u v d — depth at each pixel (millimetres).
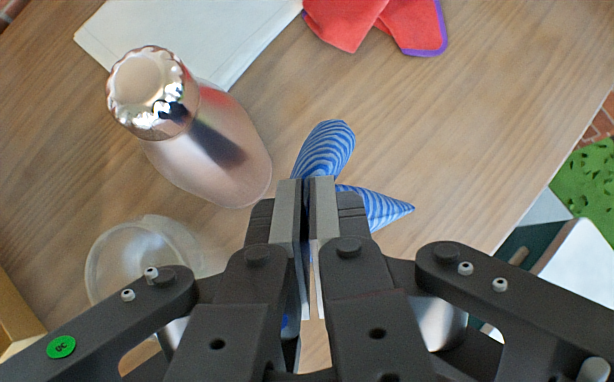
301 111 451
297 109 451
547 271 783
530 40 450
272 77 456
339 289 80
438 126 443
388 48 455
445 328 83
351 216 114
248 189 359
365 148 443
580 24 451
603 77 442
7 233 450
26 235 449
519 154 436
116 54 467
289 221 107
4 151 463
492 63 449
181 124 208
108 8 473
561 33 450
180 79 191
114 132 457
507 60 448
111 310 80
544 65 446
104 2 479
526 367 66
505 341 69
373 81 451
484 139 439
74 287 439
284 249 94
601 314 60
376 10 435
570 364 58
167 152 235
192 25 466
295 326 96
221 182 291
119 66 190
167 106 190
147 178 450
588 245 784
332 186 121
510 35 452
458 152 439
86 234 446
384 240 432
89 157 455
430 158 439
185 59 462
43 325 436
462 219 431
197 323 68
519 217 428
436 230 431
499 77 446
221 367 58
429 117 444
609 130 732
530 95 443
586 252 783
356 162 442
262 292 82
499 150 437
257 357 61
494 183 433
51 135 461
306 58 457
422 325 85
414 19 448
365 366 56
